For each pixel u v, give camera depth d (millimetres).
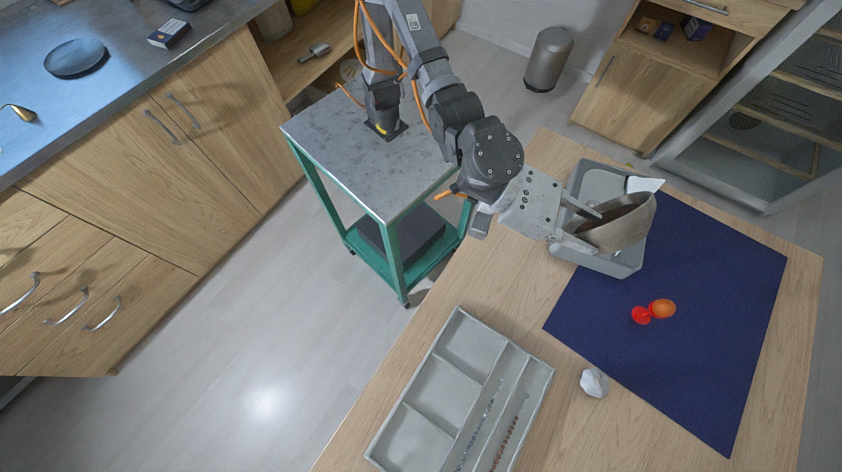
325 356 1450
